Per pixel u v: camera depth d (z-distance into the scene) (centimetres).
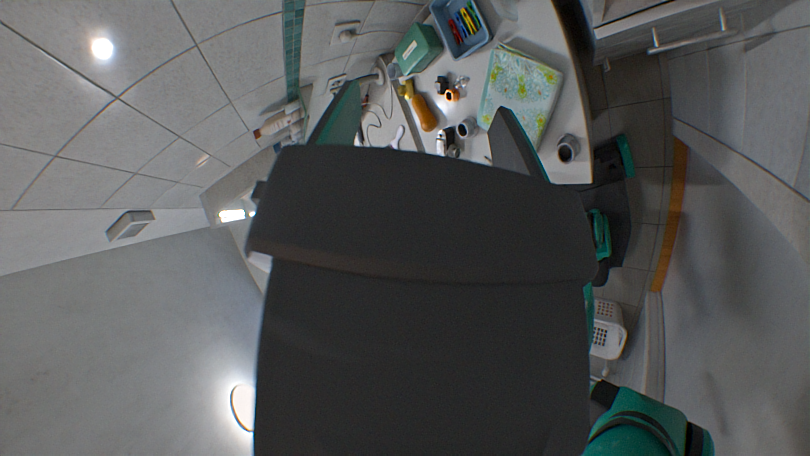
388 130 88.5
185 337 53.4
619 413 5.7
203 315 76.9
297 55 41.4
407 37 45.0
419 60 46.8
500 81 35.2
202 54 18.6
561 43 22.1
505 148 8.0
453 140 59.7
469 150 57.7
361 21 41.8
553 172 37.1
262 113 56.4
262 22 23.6
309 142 5.6
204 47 17.8
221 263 129.6
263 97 48.3
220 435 40.6
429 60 49.5
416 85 62.1
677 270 32.7
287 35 31.8
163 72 13.6
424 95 61.6
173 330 47.0
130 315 25.2
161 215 46.6
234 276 146.6
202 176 56.1
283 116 59.4
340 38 42.8
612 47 20.2
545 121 31.0
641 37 12.9
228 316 106.4
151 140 20.4
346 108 7.3
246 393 72.1
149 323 33.8
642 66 31.0
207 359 62.2
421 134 72.9
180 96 20.9
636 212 56.3
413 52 46.7
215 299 98.5
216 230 140.7
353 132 9.0
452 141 59.6
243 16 19.1
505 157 8.0
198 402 40.7
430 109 62.8
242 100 41.3
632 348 58.9
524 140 7.0
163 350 35.9
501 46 30.4
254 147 76.3
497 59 32.7
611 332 79.9
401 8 42.4
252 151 78.3
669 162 33.8
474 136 52.7
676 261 34.5
